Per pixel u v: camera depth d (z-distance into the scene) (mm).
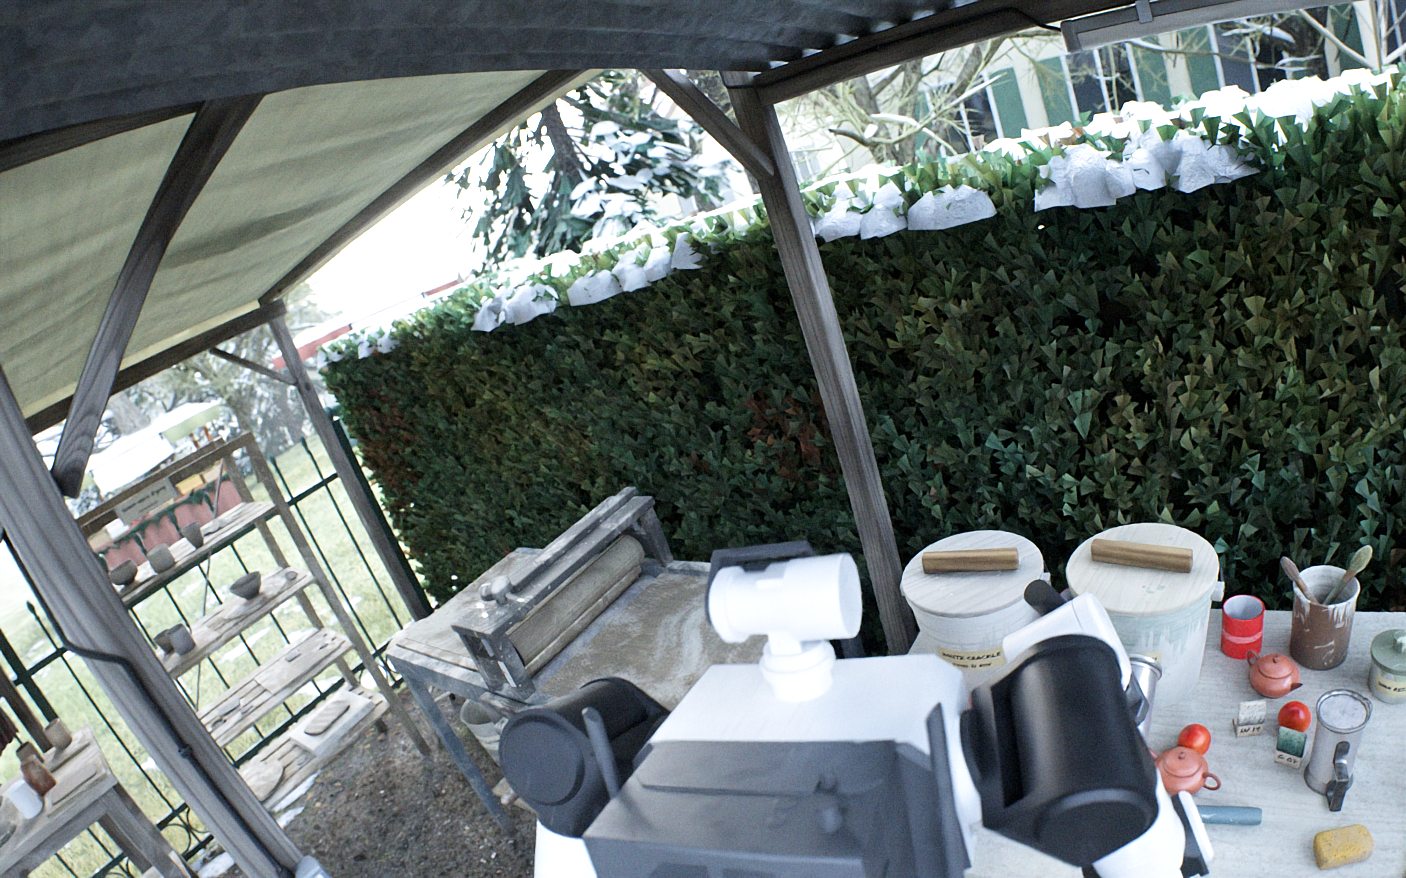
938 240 1530
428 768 2937
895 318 1725
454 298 2880
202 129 622
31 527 499
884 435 1841
